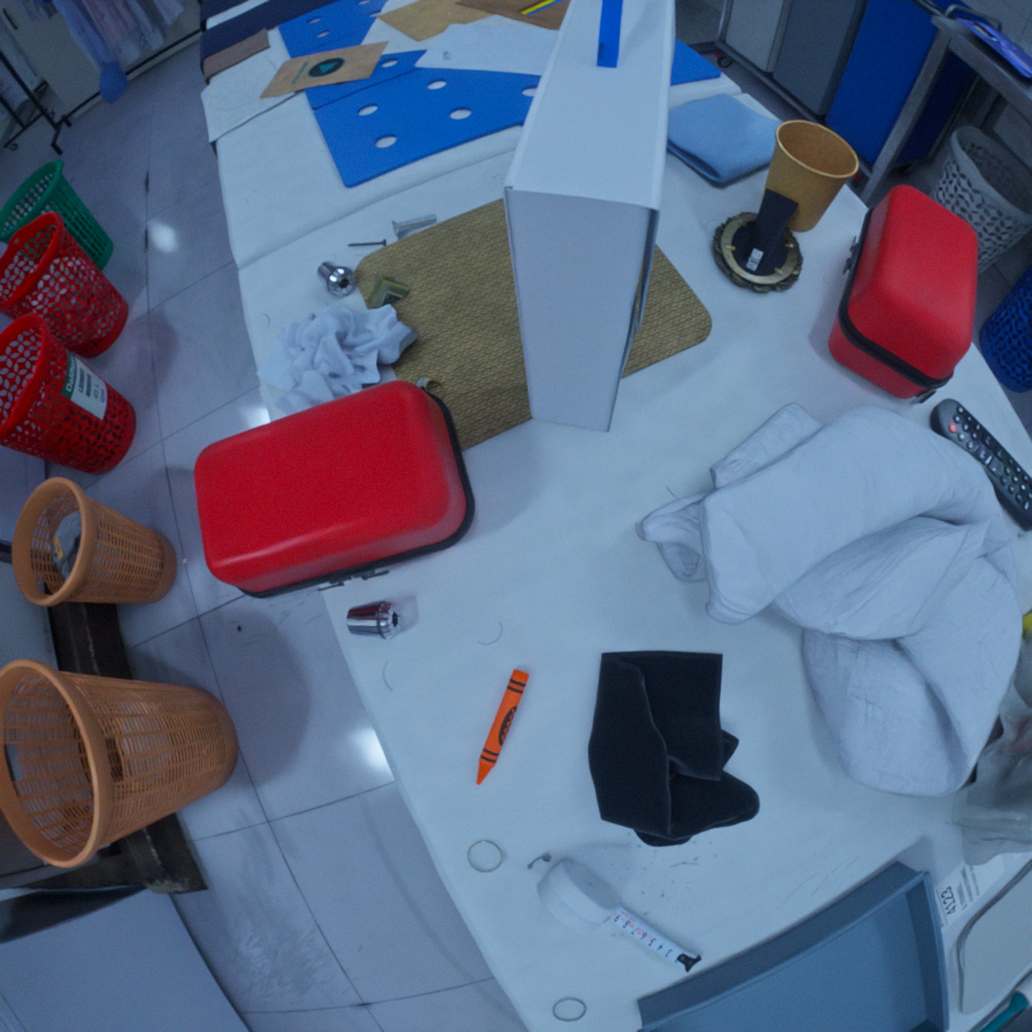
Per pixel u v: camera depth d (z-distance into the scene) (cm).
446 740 41.4
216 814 117.1
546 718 41.2
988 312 138.2
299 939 105.4
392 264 54.9
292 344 52.5
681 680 40.7
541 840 38.3
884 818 35.0
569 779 39.5
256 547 34.7
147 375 159.5
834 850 34.9
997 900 28.2
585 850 37.6
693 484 45.6
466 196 57.7
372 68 68.0
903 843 33.9
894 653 32.9
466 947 103.1
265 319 55.3
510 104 61.7
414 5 74.6
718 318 50.1
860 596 30.8
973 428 42.0
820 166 49.0
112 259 181.9
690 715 39.4
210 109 71.4
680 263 52.4
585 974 34.0
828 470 32.2
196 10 225.2
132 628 134.2
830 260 51.2
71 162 221.5
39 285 129.5
